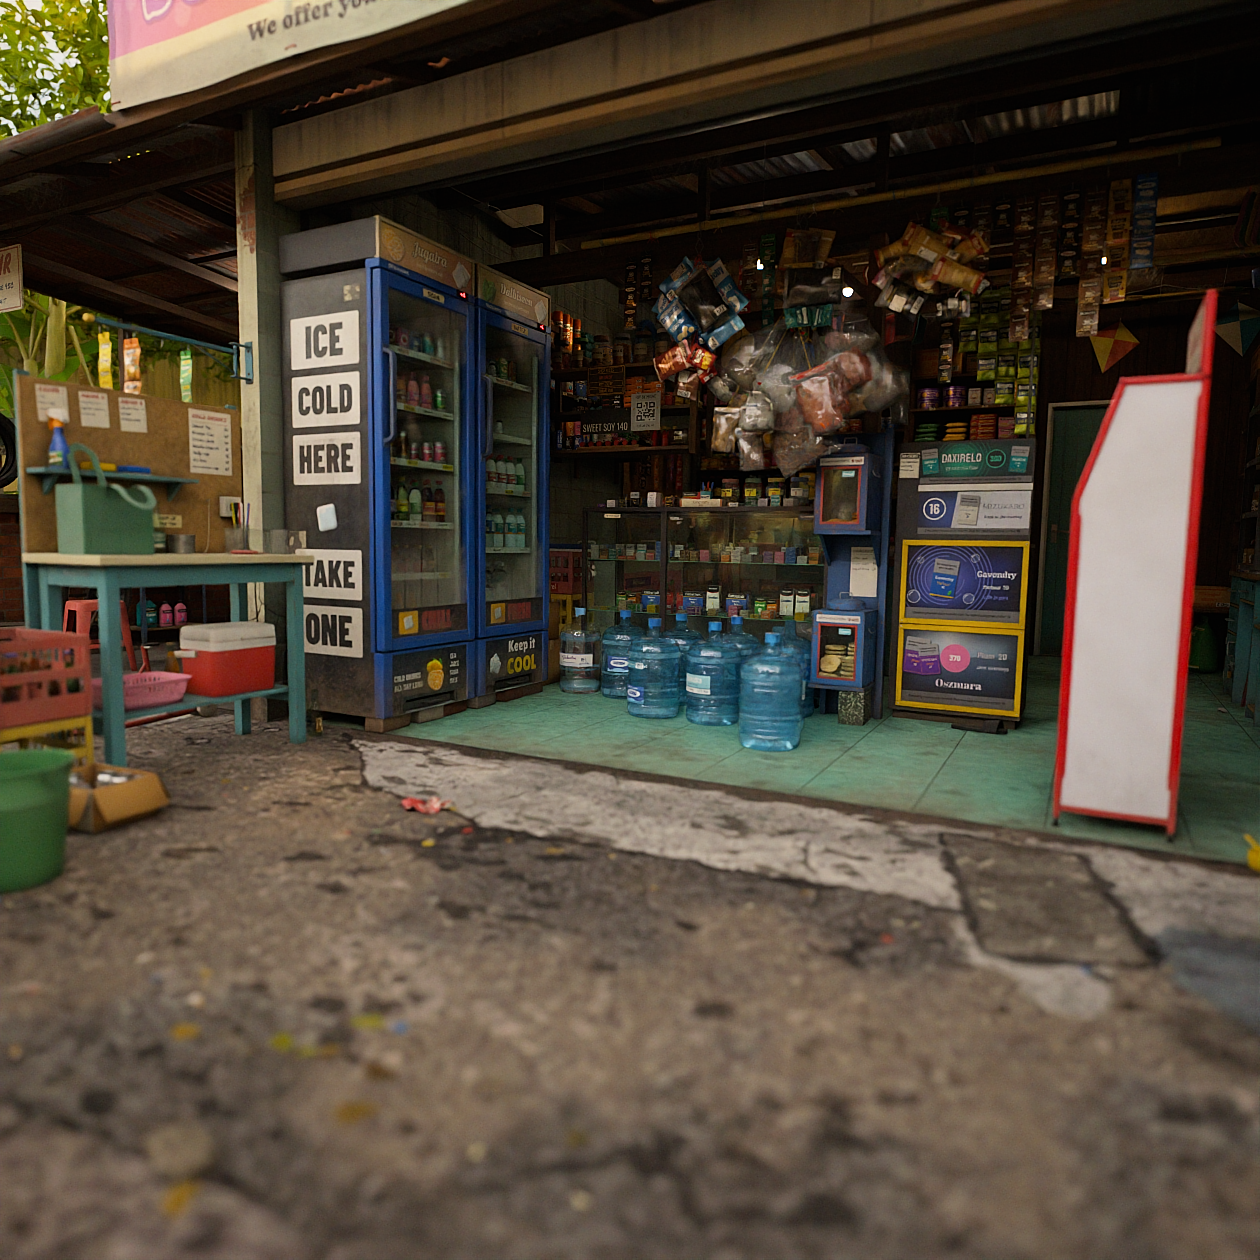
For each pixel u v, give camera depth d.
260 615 4.129
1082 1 2.502
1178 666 2.598
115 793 2.611
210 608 7.885
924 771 3.446
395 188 3.851
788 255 4.360
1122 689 2.674
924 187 3.803
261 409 4.036
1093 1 2.489
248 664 3.579
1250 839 2.535
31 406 3.093
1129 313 6.784
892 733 4.139
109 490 3.049
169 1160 1.206
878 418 4.430
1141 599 2.633
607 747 3.765
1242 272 6.088
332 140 3.836
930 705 4.400
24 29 8.714
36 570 3.157
